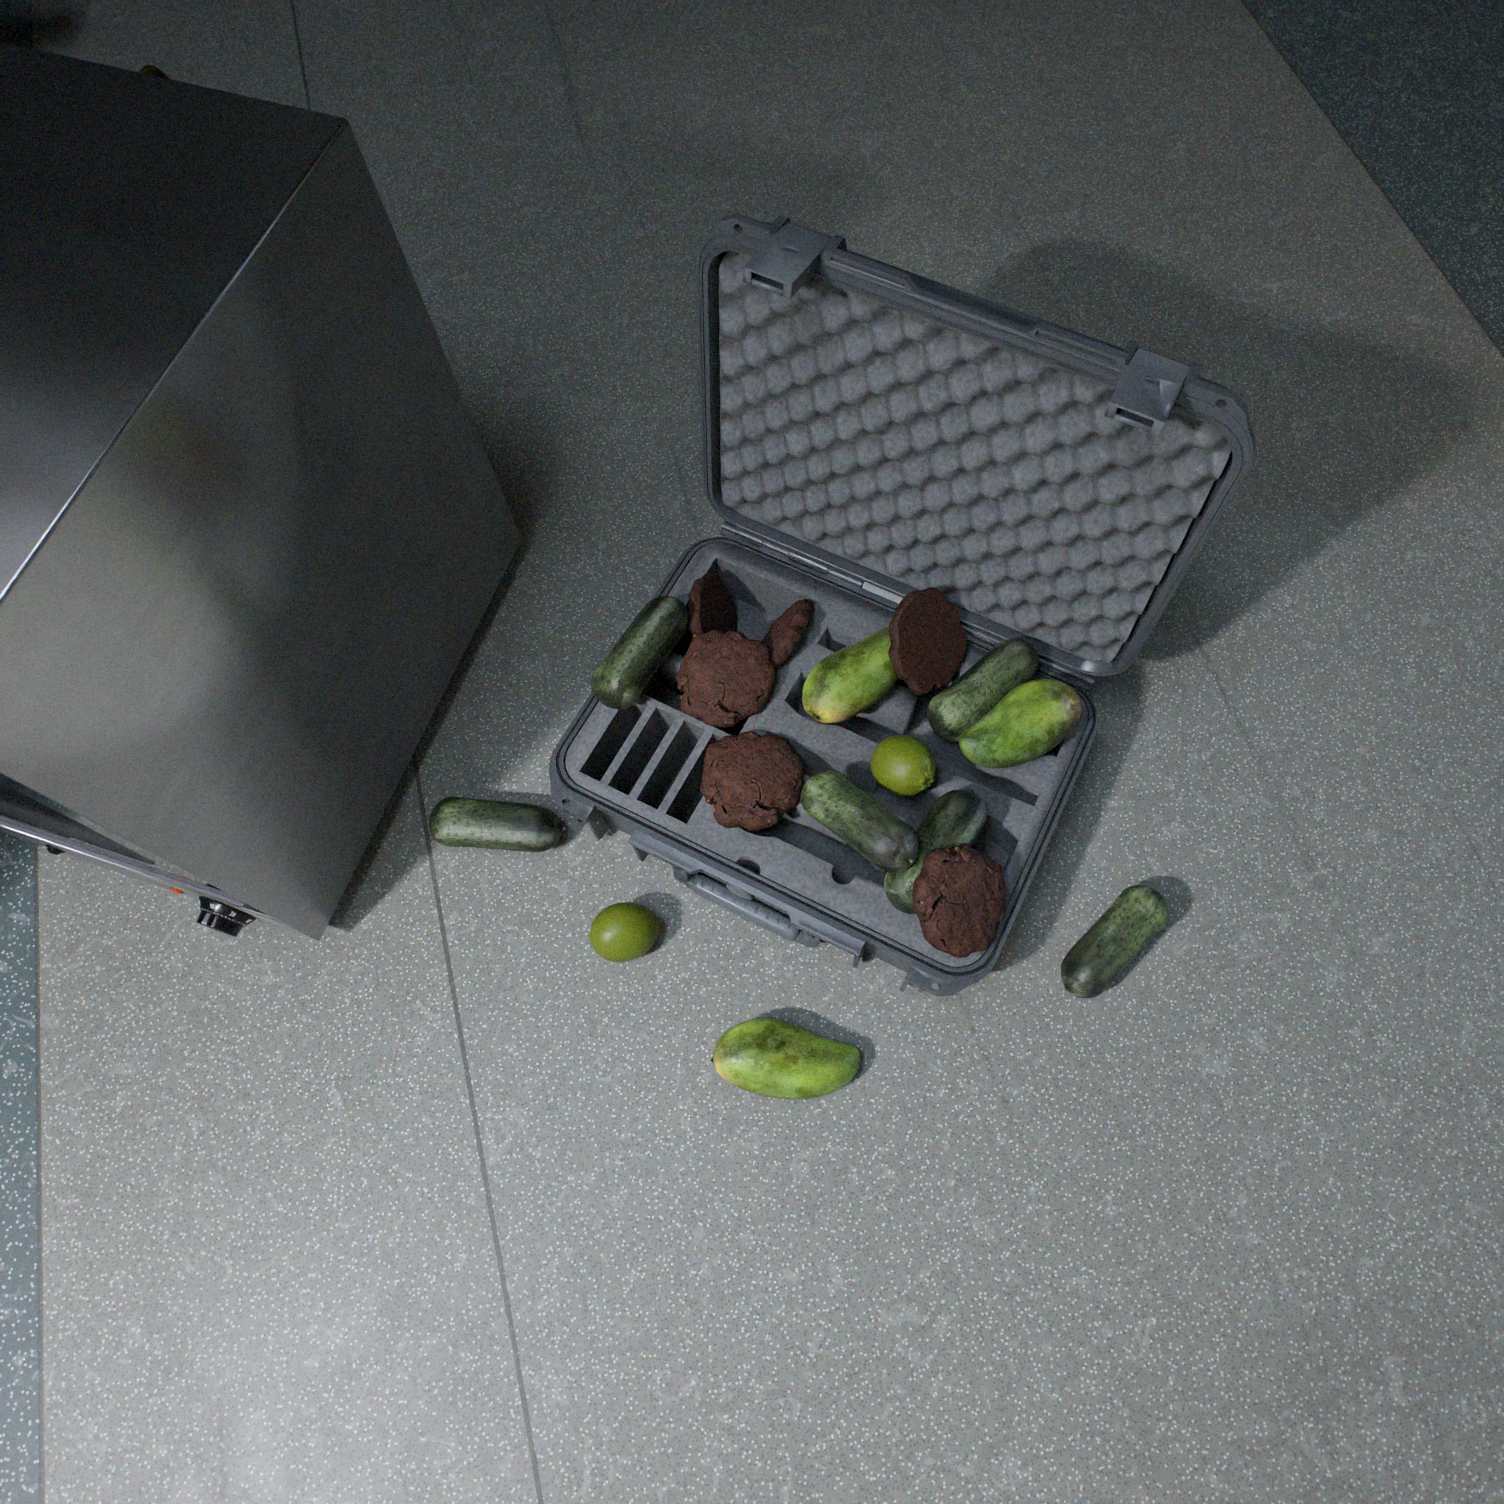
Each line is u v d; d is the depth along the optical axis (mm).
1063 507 947
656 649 1084
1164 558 951
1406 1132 1016
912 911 985
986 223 1506
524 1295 968
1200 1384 934
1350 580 1263
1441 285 1450
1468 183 1529
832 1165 1010
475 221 1518
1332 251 1478
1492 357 1399
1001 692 1062
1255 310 1435
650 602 1107
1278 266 1467
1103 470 897
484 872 1130
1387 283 1453
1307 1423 921
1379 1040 1050
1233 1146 1012
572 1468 914
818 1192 1001
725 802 1044
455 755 1184
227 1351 952
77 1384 943
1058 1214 991
